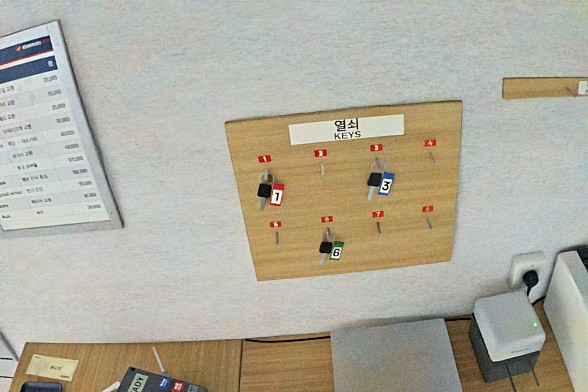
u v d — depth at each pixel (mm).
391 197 998
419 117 897
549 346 1092
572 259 1056
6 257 1105
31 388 1153
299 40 828
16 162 943
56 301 1190
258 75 864
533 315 1018
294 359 1186
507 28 805
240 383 1145
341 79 870
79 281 1146
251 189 983
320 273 1112
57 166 951
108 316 1217
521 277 1108
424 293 1177
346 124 904
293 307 1194
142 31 810
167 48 831
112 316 1217
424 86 876
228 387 1138
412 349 1117
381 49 837
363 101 894
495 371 1016
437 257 1092
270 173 939
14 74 832
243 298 1175
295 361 1181
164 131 923
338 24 812
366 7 794
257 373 1164
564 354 1037
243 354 1214
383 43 831
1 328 1267
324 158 945
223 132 927
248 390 1127
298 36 824
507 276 1155
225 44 830
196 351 1234
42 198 996
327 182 976
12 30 789
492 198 1019
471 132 929
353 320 1226
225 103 894
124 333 1255
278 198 970
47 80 844
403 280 1150
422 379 1047
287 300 1180
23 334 1277
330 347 1202
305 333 1251
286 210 1013
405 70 859
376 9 795
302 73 863
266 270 1105
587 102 883
